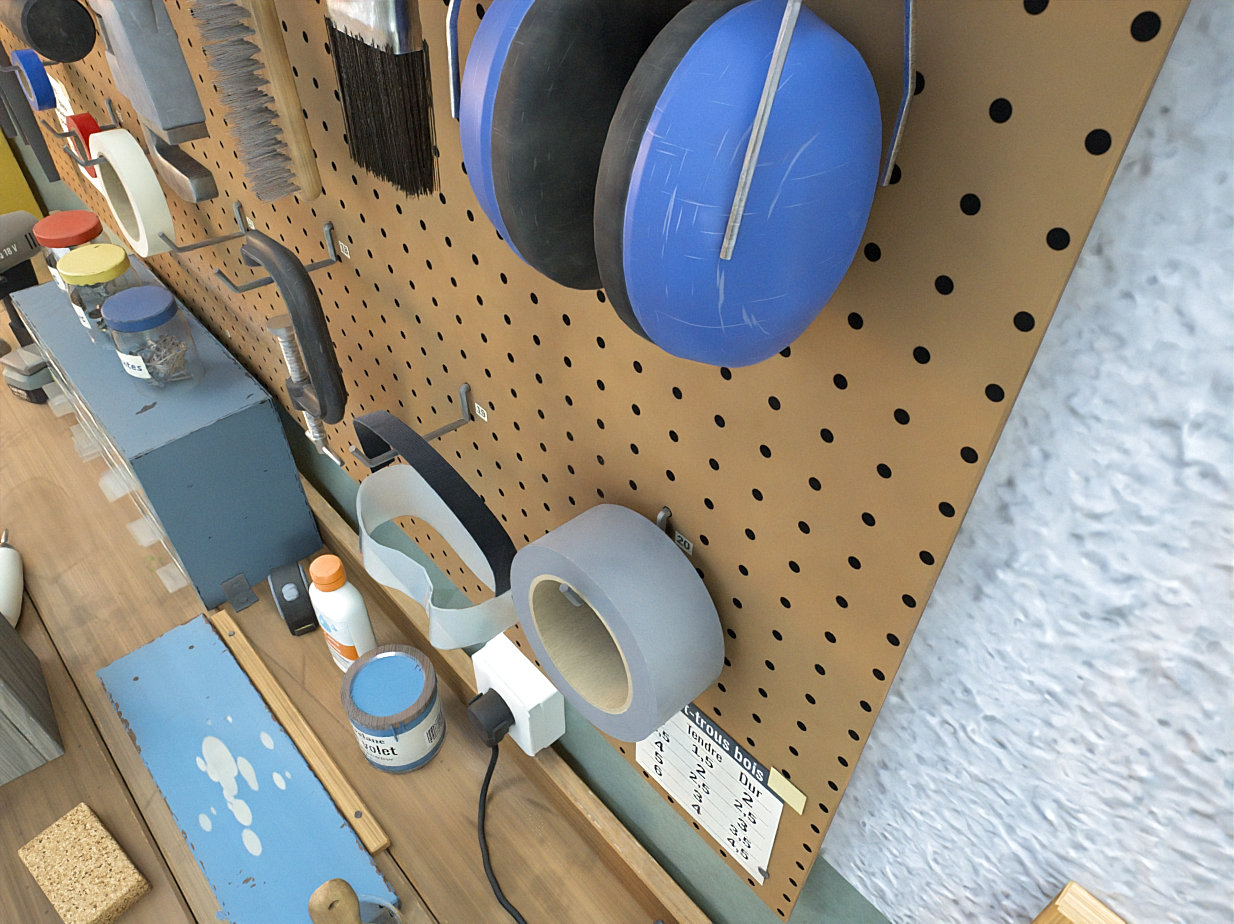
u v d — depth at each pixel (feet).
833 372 0.979
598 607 1.315
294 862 2.527
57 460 3.871
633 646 1.283
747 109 0.619
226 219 2.498
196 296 3.265
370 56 1.057
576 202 0.829
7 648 2.763
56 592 3.328
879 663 1.164
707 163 0.633
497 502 1.935
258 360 2.998
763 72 0.620
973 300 0.803
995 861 1.313
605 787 2.574
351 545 3.248
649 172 0.657
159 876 2.562
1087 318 0.817
